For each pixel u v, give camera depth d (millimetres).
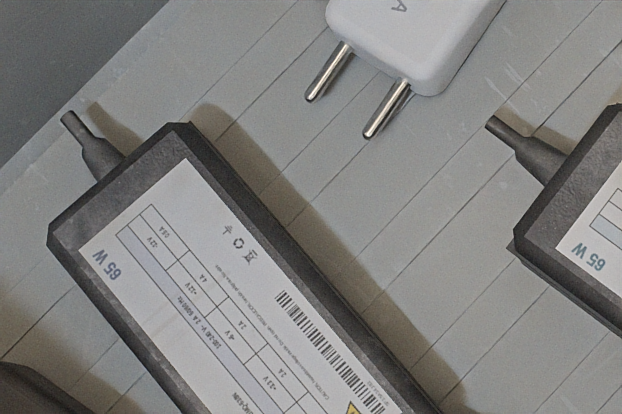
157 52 468
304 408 410
